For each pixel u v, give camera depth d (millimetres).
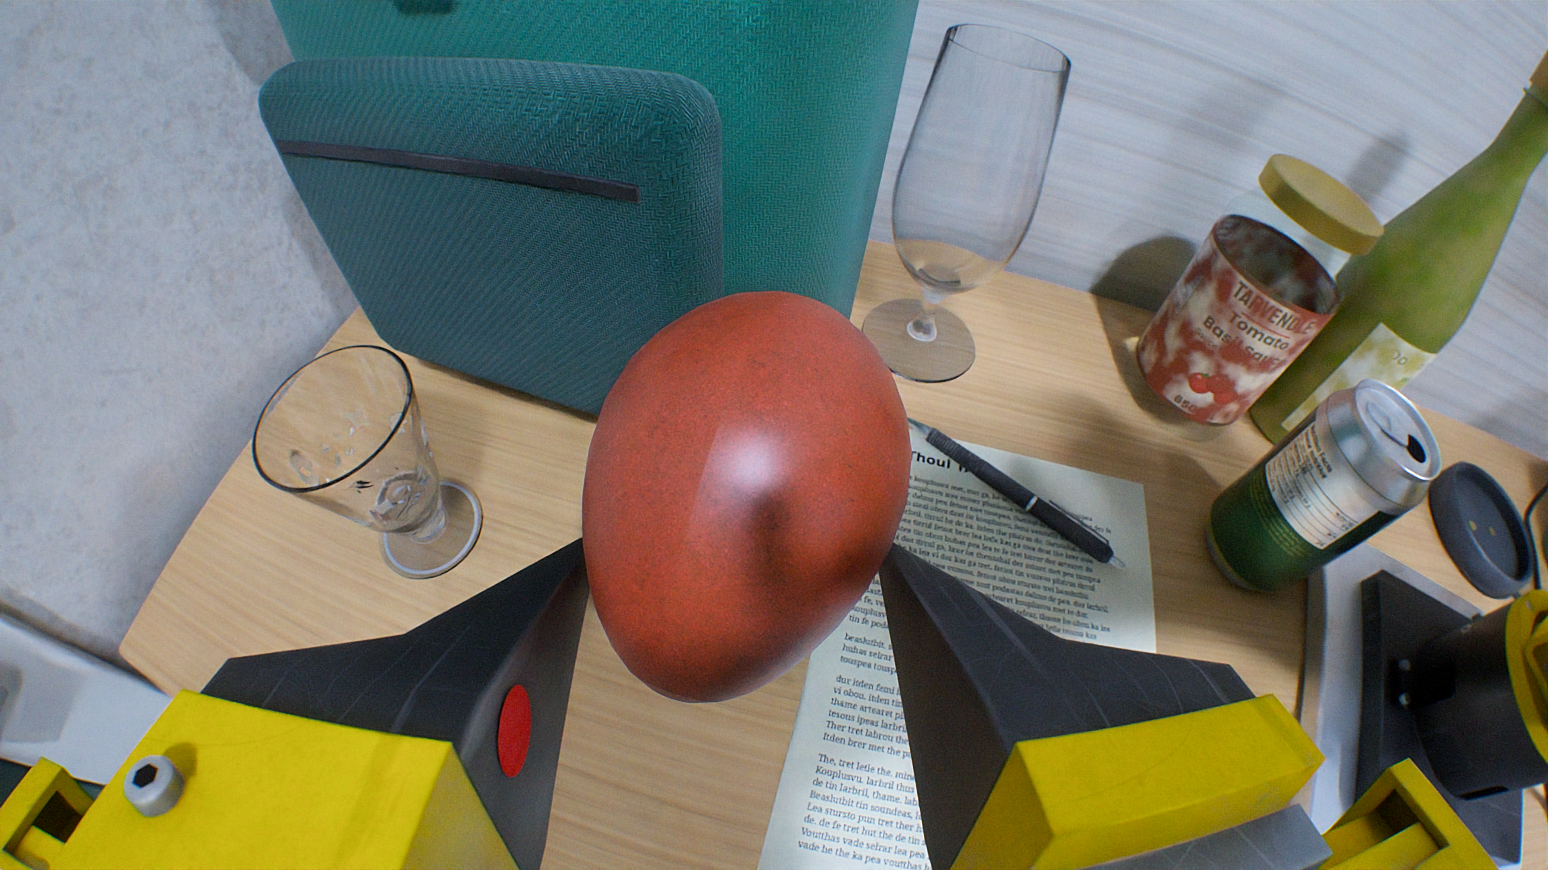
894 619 103
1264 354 262
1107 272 409
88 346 188
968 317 381
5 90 111
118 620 217
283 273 306
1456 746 166
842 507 86
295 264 314
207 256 248
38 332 159
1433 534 297
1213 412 304
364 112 157
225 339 274
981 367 355
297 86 159
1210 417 307
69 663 175
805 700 235
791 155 177
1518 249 257
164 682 200
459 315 231
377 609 241
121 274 198
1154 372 322
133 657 203
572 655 95
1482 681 162
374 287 235
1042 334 377
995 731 59
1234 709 56
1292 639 255
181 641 214
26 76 118
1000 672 68
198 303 250
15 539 156
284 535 256
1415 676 206
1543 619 159
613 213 164
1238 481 269
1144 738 53
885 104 196
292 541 255
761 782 215
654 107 140
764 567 83
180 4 178
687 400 85
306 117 163
